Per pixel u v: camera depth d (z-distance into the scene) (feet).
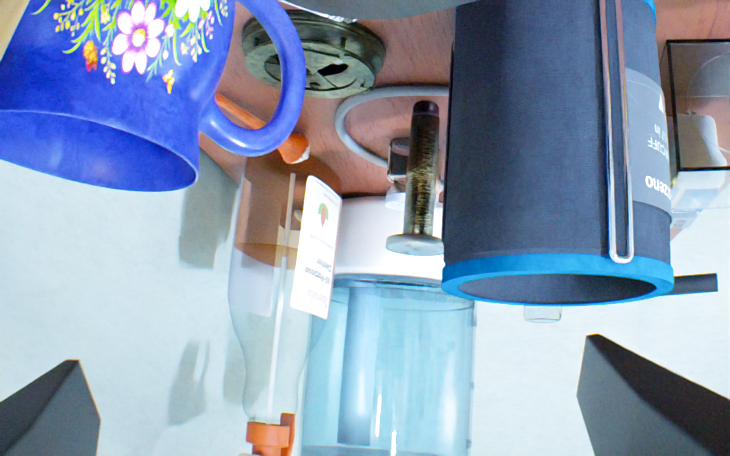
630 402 0.213
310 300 1.844
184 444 1.942
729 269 4.805
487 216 0.986
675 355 4.549
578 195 0.960
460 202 1.036
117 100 0.750
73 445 0.207
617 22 1.090
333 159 2.041
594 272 0.929
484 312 4.770
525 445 4.324
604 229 0.941
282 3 1.299
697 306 4.699
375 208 2.237
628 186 0.968
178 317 1.990
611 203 0.949
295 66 1.076
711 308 4.684
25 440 0.173
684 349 4.564
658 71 1.167
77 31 0.757
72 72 0.738
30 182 1.308
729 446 0.171
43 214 1.348
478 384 4.537
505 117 1.041
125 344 1.655
